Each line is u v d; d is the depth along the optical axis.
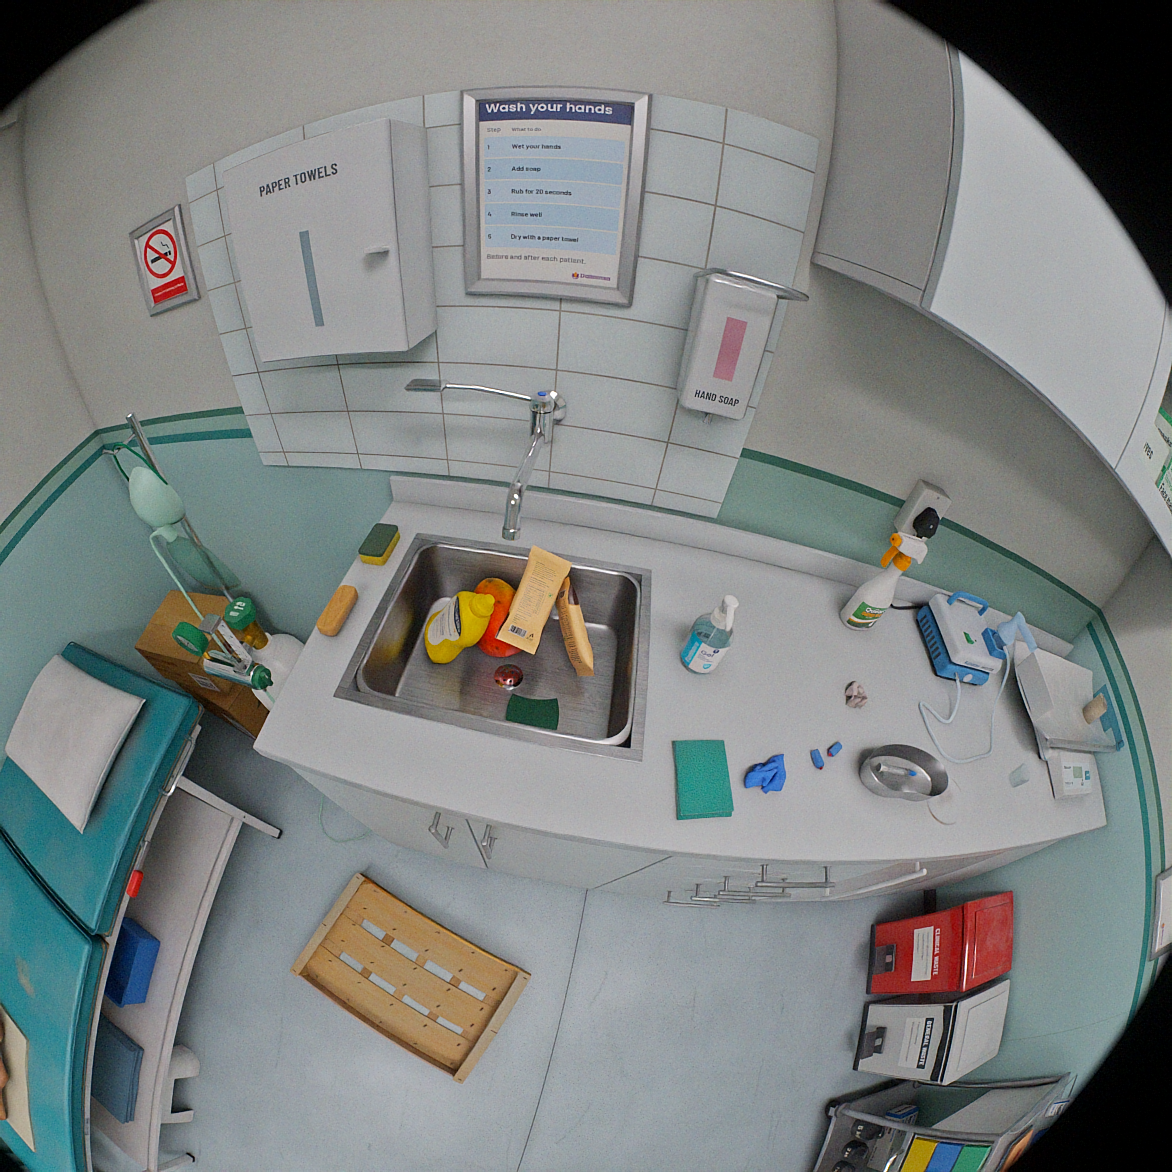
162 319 0.597
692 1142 0.638
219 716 1.478
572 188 0.388
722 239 0.398
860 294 0.384
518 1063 0.871
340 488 0.929
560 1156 0.652
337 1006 0.949
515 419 0.714
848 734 0.568
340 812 1.342
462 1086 0.817
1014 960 0.450
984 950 0.517
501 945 1.105
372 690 0.620
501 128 0.324
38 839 0.548
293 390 0.728
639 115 0.275
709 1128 0.664
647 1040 0.900
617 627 0.862
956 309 0.173
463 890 1.207
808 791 0.519
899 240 0.191
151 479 0.453
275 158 0.287
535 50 0.215
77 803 0.569
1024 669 0.520
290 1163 0.533
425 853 1.275
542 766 0.556
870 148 0.157
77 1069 0.250
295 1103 0.705
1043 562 0.528
